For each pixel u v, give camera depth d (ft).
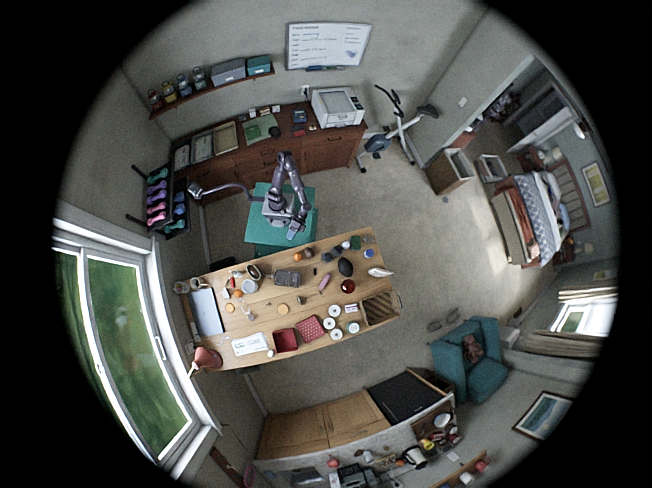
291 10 2.134
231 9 1.606
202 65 2.664
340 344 6.594
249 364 3.858
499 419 3.154
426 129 7.183
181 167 4.324
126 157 2.276
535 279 8.890
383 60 4.218
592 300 4.046
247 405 4.637
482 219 8.686
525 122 11.688
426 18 2.554
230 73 2.896
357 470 3.007
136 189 2.716
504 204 7.903
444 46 3.537
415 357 6.870
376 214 7.713
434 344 6.300
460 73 4.217
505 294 8.156
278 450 3.344
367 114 6.809
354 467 3.030
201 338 3.758
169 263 3.762
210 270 6.003
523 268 8.576
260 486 2.179
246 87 3.999
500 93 3.548
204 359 2.676
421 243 7.793
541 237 7.113
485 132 10.573
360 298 4.559
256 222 4.956
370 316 4.489
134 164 2.594
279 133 4.763
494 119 10.894
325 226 7.314
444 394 4.181
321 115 4.765
